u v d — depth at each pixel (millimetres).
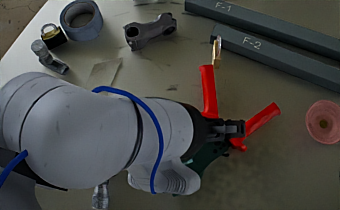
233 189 502
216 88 629
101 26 721
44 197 479
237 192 498
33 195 175
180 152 295
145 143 230
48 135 139
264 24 682
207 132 349
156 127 231
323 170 514
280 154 539
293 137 559
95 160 154
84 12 748
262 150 546
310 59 624
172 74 649
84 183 154
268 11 757
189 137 302
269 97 614
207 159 512
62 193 488
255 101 610
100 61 667
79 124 149
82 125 150
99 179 167
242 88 628
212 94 581
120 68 657
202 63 666
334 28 726
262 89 626
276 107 558
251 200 488
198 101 611
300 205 475
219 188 503
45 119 145
